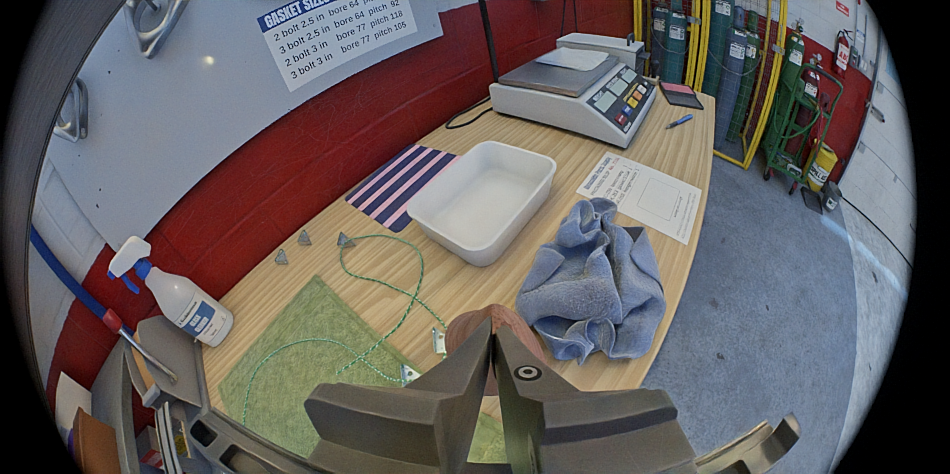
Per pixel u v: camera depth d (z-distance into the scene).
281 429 0.229
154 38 0.158
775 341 0.577
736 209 1.158
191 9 0.206
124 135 0.195
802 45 0.552
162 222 0.300
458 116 0.708
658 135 0.475
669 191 0.368
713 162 1.478
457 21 0.591
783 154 1.107
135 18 0.125
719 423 0.506
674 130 0.475
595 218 0.336
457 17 0.585
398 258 0.408
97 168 0.161
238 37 0.289
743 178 1.286
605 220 0.315
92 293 0.169
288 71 0.378
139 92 0.195
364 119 0.544
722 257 1.011
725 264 0.978
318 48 0.396
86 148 0.133
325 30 0.389
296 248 0.481
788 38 0.650
